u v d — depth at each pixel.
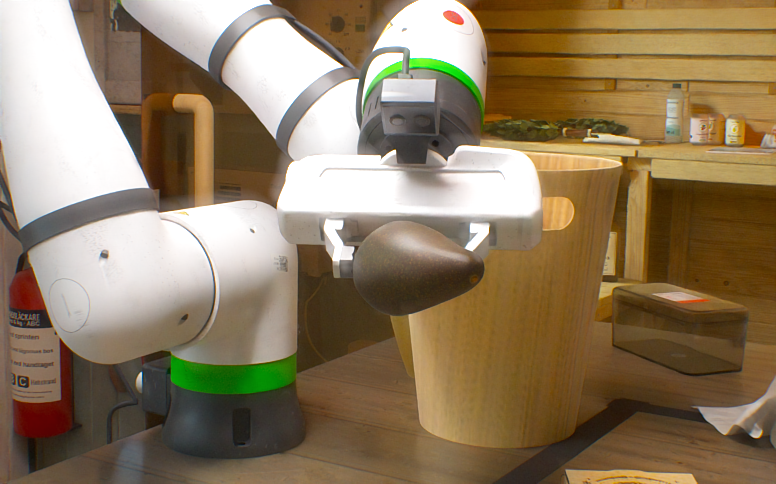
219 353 1.160
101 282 0.996
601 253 1.219
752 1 4.217
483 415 1.211
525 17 4.655
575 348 1.220
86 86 1.046
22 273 2.853
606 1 4.511
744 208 4.319
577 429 1.285
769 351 1.667
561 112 4.672
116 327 1.000
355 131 1.048
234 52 1.128
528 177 0.859
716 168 3.778
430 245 0.768
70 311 1.002
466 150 0.880
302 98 1.088
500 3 4.752
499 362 1.191
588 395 1.421
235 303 1.112
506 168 0.875
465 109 0.916
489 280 1.170
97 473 1.117
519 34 4.679
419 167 0.884
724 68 4.257
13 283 2.848
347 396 1.396
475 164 0.879
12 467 3.025
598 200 1.183
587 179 1.162
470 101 0.932
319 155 0.904
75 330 1.003
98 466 1.137
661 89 4.435
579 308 1.207
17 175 1.021
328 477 1.119
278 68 1.108
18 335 2.844
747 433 1.283
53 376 2.866
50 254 1.006
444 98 0.906
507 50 4.714
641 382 1.486
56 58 1.035
